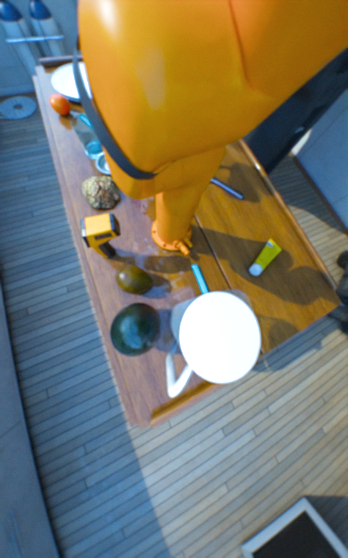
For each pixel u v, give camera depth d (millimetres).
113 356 391
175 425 919
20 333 946
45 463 792
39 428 831
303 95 782
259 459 920
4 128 1359
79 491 777
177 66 71
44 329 970
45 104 562
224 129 110
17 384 842
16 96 1486
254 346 182
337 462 963
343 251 1328
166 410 339
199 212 513
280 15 63
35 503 680
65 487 774
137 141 96
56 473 786
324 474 935
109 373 951
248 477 887
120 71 70
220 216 521
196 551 762
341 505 895
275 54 76
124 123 89
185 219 332
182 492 831
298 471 924
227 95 90
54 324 986
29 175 1258
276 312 452
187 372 189
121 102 80
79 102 586
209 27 69
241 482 876
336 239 1494
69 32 1296
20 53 1188
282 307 460
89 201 451
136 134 92
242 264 481
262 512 844
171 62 70
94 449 837
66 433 841
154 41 64
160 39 64
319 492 903
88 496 776
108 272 420
